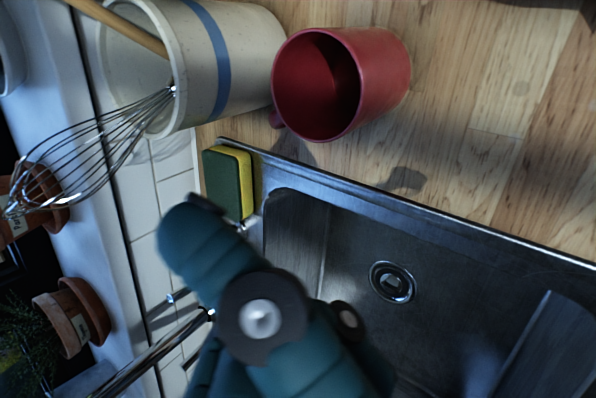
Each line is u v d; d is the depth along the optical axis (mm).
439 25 264
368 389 50
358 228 597
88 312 501
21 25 331
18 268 579
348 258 637
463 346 555
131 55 322
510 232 289
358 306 667
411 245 545
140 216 476
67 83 338
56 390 600
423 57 280
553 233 270
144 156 450
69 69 336
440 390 619
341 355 51
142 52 330
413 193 330
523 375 446
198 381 72
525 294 465
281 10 343
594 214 250
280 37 338
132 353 537
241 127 440
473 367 558
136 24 305
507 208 283
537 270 285
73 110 351
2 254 3276
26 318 455
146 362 434
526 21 233
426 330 588
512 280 468
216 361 75
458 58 265
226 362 63
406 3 273
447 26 261
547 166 256
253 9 330
